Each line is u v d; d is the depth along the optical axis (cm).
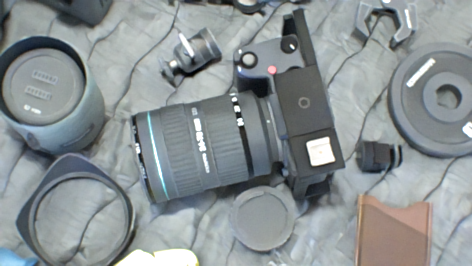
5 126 83.9
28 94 74.8
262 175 83.5
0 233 81.5
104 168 83.0
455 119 83.5
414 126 83.4
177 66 84.2
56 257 80.8
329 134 72.2
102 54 85.9
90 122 78.7
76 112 73.0
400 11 85.5
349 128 84.9
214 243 81.6
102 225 81.9
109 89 85.0
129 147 83.4
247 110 76.0
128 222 80.9
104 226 81.9
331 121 72.5
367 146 81.5
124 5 87.8
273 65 77.6
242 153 75.5
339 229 82.7
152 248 81.6
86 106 74.9
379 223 81.7
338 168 71.4
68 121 73.6
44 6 87.2
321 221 82.5
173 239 81.6
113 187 81.8
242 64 77.4
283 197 81.6
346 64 86.7
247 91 78.6
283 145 76.2
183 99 85.1
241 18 87.7
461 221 83.1
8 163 82.9
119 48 86.4
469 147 83.0
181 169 75.2
